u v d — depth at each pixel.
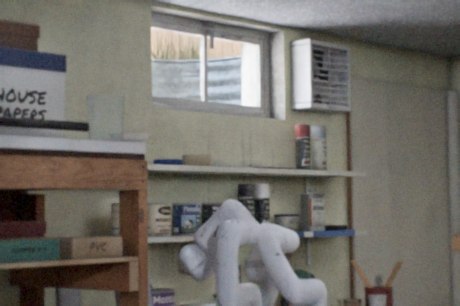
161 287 4.196
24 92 3.224
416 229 5.483
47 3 3.854
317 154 4.775
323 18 4.665
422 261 5.507
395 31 5.028
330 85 4.973
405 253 5.398
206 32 4.580
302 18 4.656
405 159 5.442
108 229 4.010
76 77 3.934
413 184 5.484
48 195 3.813
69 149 3.098
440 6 4.444
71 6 3.934
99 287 3.326
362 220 5.144
